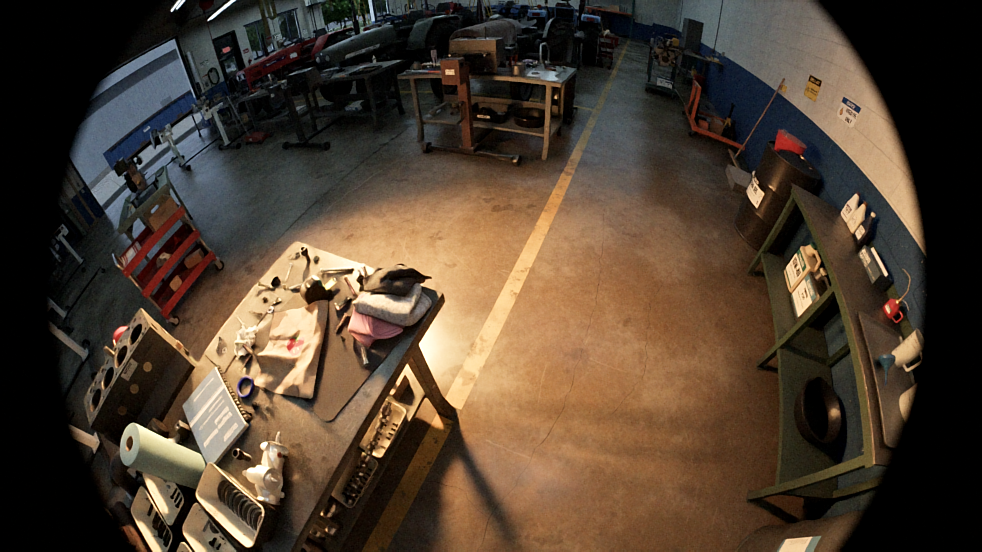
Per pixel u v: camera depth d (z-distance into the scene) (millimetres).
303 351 829
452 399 1596
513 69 2449
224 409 689
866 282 844
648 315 1847
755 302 1840
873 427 456
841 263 932
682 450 1313
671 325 1790
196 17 4767
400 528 1174
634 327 1802
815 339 1321
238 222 2771
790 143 1498
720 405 1428
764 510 981
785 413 1095
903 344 575
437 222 2459
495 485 1312
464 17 6898
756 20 2352
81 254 3322
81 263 2801
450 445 1444
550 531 1151
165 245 1888
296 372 773
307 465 632
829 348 1251
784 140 1538
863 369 595
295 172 3293
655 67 6825
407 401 1352
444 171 2937
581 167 2915
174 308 2055
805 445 954
